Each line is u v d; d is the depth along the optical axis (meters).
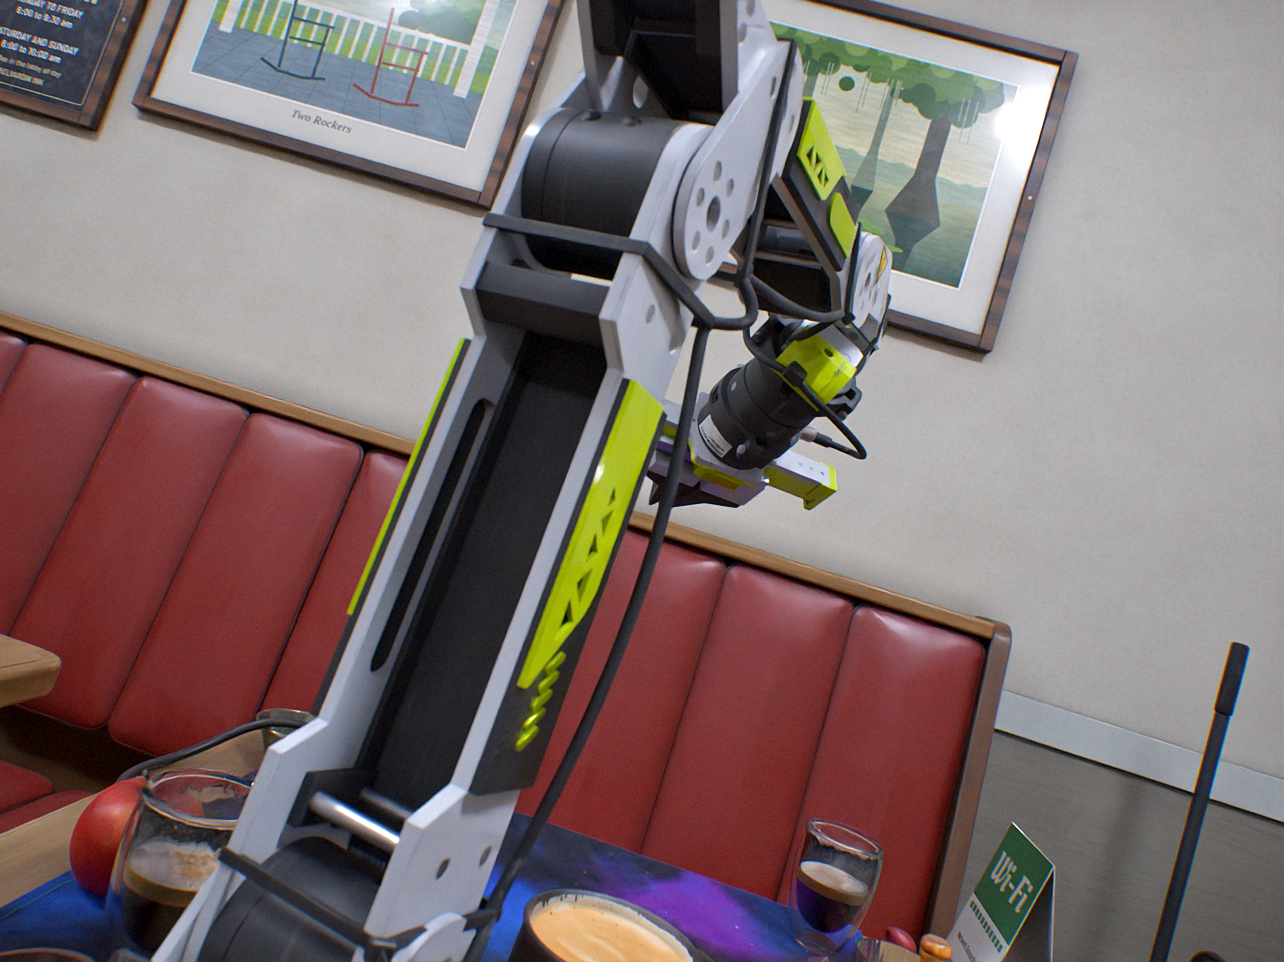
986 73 1.508
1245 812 1.375
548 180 0.297
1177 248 1.471
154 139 1.598
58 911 0.478
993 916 0.667
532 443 0.325
